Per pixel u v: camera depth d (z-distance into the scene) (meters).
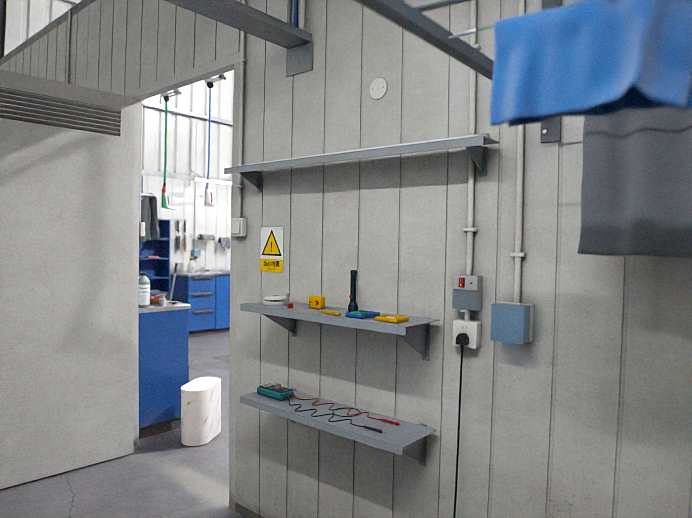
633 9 0.803
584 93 0.853
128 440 3.167
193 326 7.152
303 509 2.241
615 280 1.444
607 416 1.457
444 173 1.791
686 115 1.145
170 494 2.693
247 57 2.459
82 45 3.640
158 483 2.813
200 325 7.239
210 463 3.098
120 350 3.119
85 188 2.937
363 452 2.026
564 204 1.533
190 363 5.651
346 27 2.066
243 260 2.484
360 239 2.034
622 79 0.806
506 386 1.652
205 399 3.382
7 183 2.636
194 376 5.110
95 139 2.968
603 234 1.257
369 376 2.005
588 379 1.491
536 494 1.588
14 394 2.686
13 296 2.674
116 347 3.100
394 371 1.930
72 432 2.915
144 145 7.046
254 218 2.431
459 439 1.760
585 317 1.497
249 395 2.144
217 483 2.839
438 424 1.812
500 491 1.665
